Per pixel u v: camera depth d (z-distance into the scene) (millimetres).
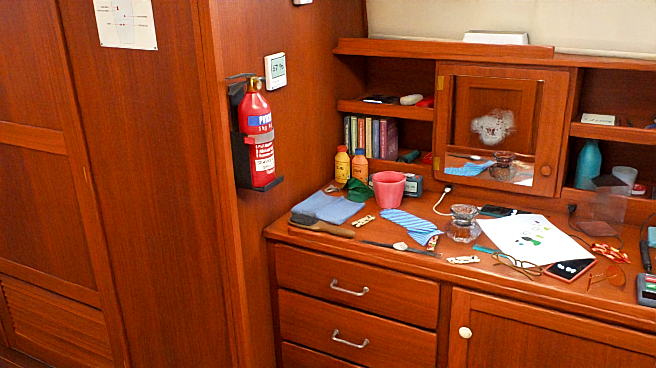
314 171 1893
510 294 1331
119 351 1985
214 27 1281
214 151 1404
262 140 1419
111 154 1634
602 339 1255
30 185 1905
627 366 1254
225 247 1507
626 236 1551
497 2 1690
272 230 1651
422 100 1869
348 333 1626
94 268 1877
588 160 1654
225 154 1391
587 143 1659
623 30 1496
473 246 1523
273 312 1780
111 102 1555
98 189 1723
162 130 1494
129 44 1441
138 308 1843
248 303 1654
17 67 1710
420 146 2144
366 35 2075
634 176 1810
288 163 1733
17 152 1873
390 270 1488
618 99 1754
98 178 1704
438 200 1820
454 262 1431
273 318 1790
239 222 1549
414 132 2135
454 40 1849
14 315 2306
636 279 1328
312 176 1886
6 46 1701
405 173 1862
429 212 1736
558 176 1667
